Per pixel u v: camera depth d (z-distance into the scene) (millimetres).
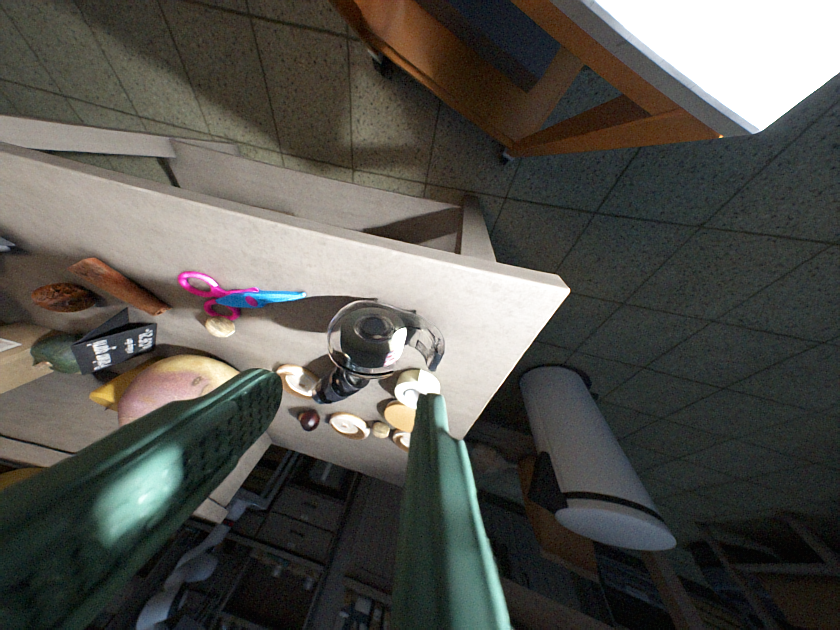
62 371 371
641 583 2229
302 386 316
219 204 193
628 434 1330
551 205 749
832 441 1052
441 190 794
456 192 787
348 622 1835
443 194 800
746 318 832
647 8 96
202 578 1638
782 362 898
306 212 714
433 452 59
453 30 436
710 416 1119
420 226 655
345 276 196
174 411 63
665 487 1545
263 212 196
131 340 318
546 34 366
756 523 1525
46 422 400
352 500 2580
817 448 1090
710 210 682
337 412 369
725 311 832
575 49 126
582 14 104
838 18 92
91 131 563
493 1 360
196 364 291
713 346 915
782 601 1391
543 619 721
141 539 55
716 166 630
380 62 595
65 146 537
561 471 823
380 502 2147
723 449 1225
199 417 63
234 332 293
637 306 884
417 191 814
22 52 879
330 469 2499
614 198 706
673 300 845
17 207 239
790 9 92
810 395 952
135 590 1868
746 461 1236
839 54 96
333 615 2009
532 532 2160
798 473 1202
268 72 724
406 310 203
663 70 105
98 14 757
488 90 480
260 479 2549
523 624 707
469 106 499
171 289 266
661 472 1463
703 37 98
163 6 705
